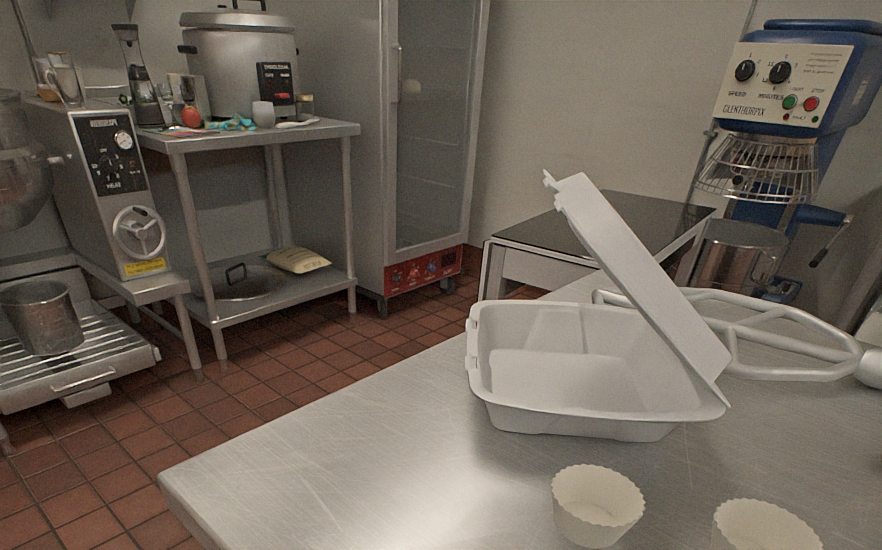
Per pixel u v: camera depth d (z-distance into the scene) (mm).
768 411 524
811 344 588
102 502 1643
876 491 432
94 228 1858
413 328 2702
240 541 369
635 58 2291
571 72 2496
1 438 1758
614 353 598
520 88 2698
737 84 1551
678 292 379
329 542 370
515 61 2657
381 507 400
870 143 1899
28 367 1811
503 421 468
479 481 427
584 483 404
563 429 468
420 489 417
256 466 433
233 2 1876
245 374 2286
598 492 405
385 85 2072
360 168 2357
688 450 469
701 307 730
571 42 2440
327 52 2201
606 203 383
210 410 2061
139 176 1777
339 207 2572
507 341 604
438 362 582
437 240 2686
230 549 363
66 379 1819
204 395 2144
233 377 2263
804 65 1435
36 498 1648
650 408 511
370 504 402
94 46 2007
